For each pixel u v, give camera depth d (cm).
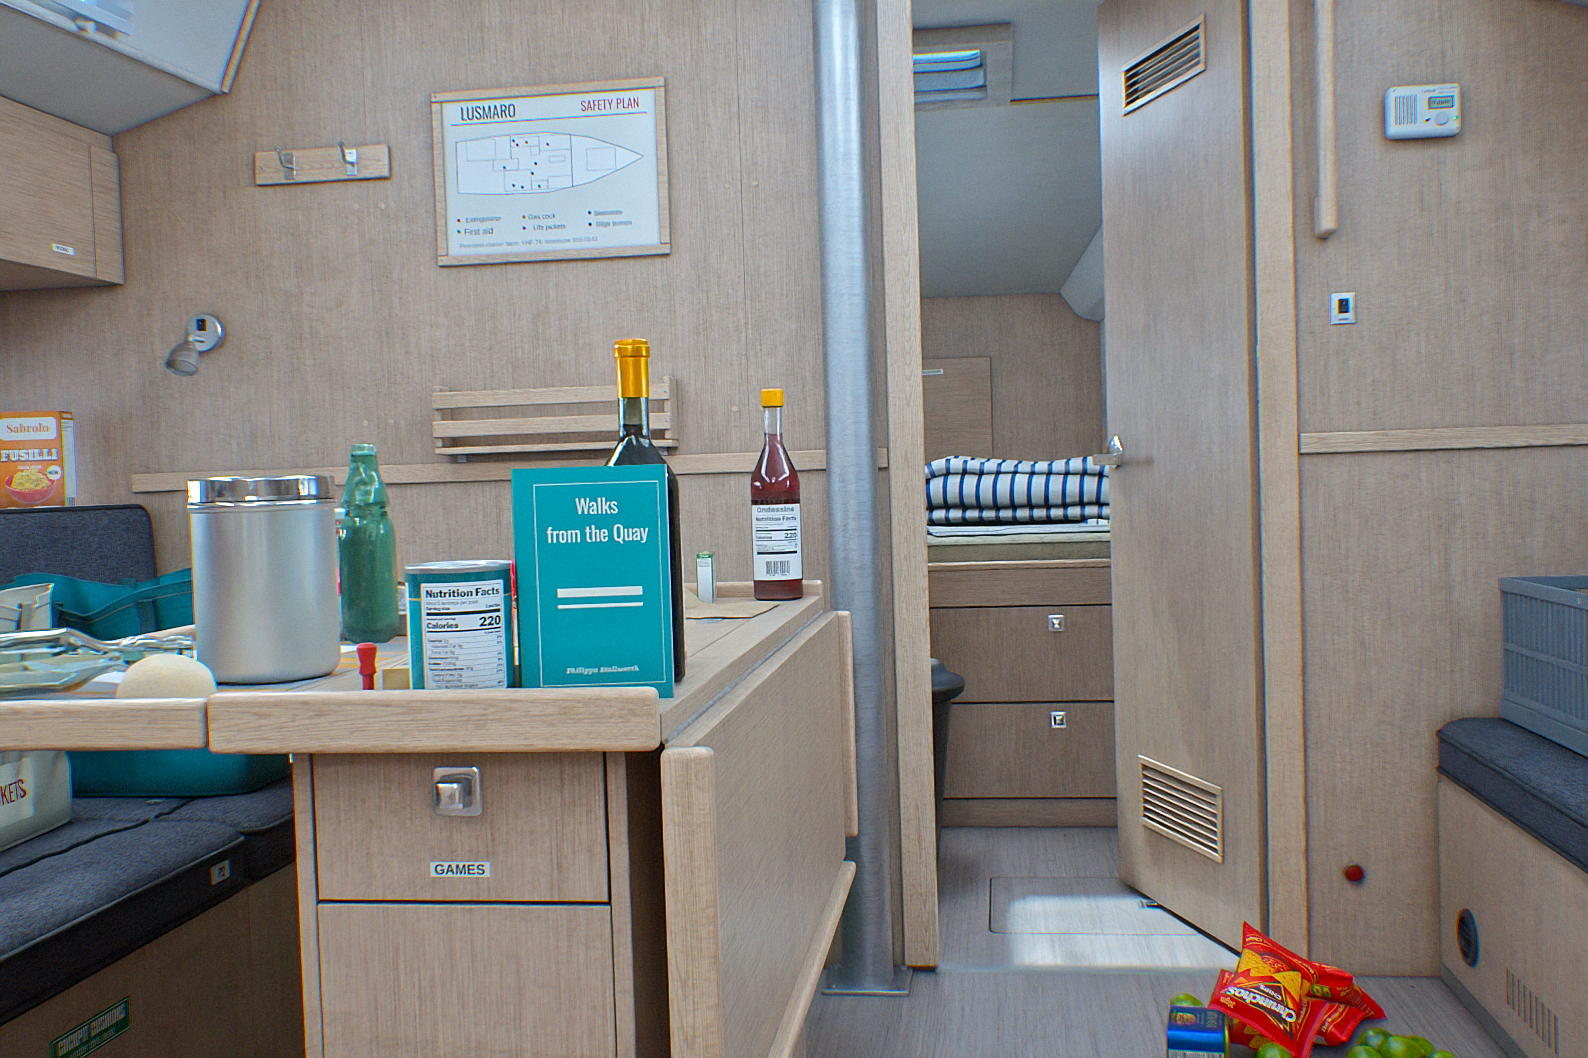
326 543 140.9
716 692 135.3
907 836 266.0
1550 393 249.6
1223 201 263.6
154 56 257.7
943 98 399.7
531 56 270.9
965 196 478.3
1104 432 556.0
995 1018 243.3
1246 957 223.5
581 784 118.5
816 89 254.9
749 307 267.3
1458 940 242.7
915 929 266.5
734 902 128.7
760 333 267.3
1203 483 274.8
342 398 278.4
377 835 121.0
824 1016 246.7
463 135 272.8
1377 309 252.8
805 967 169.7
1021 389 564.0
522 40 271.0
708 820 111.2
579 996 119.2
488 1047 120.5
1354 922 257.4
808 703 181.7
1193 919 285.6
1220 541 269.5
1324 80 246.7
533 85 271.0
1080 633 367.3
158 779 216.6
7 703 118.8
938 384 566.9
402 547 278.0
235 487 135.5
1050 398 562.6
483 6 271.7
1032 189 473.1
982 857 344.2
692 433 269.7
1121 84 301.9
